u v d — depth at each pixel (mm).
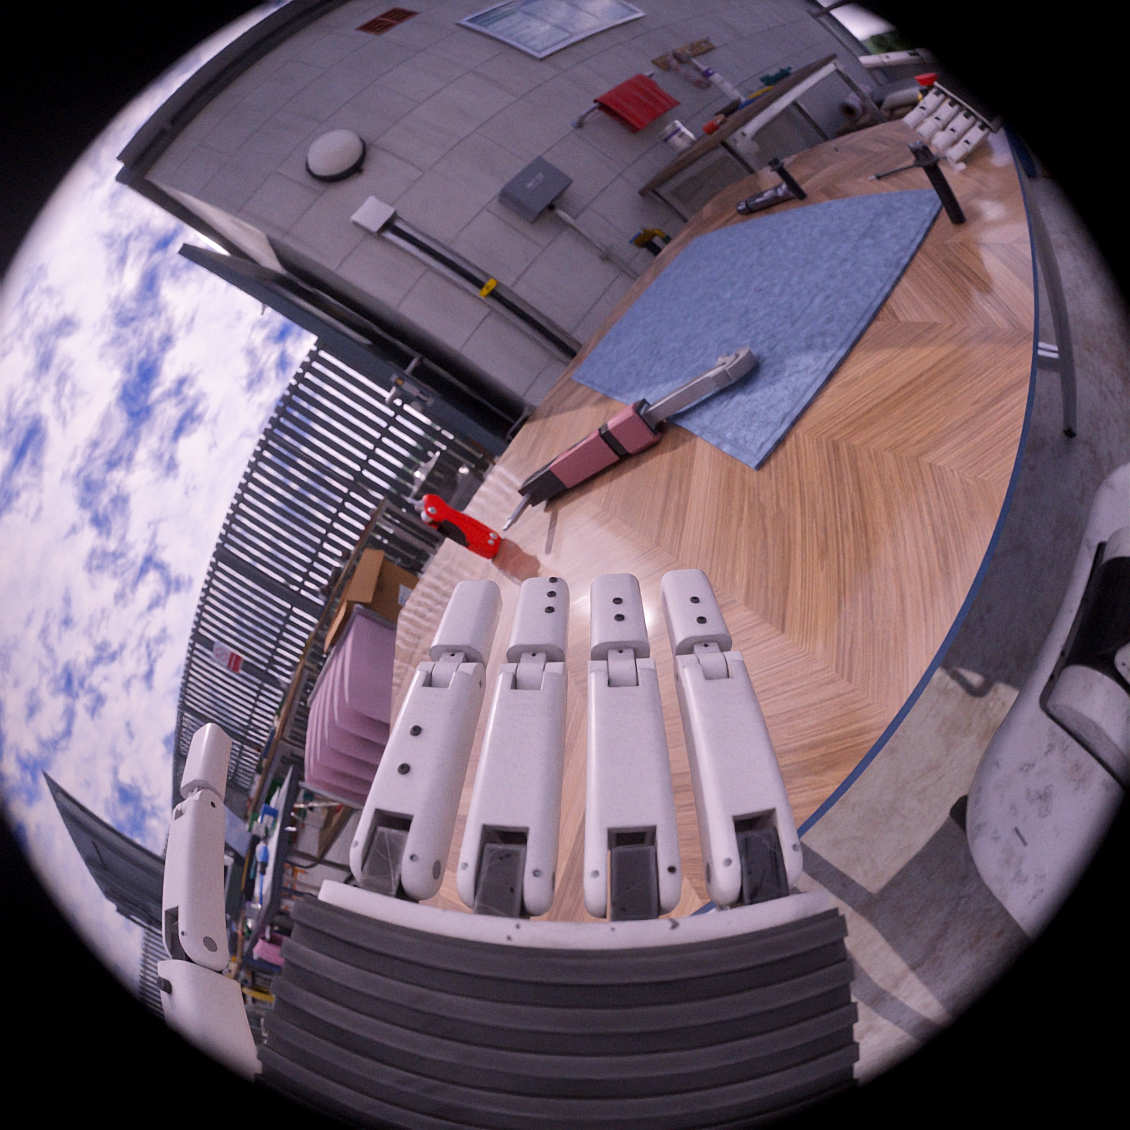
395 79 615
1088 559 158
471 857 51
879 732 110
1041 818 107
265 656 3795
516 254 988
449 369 1609
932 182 119
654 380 409
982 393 114
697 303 426
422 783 63
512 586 438
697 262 507
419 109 702
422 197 845
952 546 114
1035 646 352
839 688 133
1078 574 169
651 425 341
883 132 235
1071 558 320
